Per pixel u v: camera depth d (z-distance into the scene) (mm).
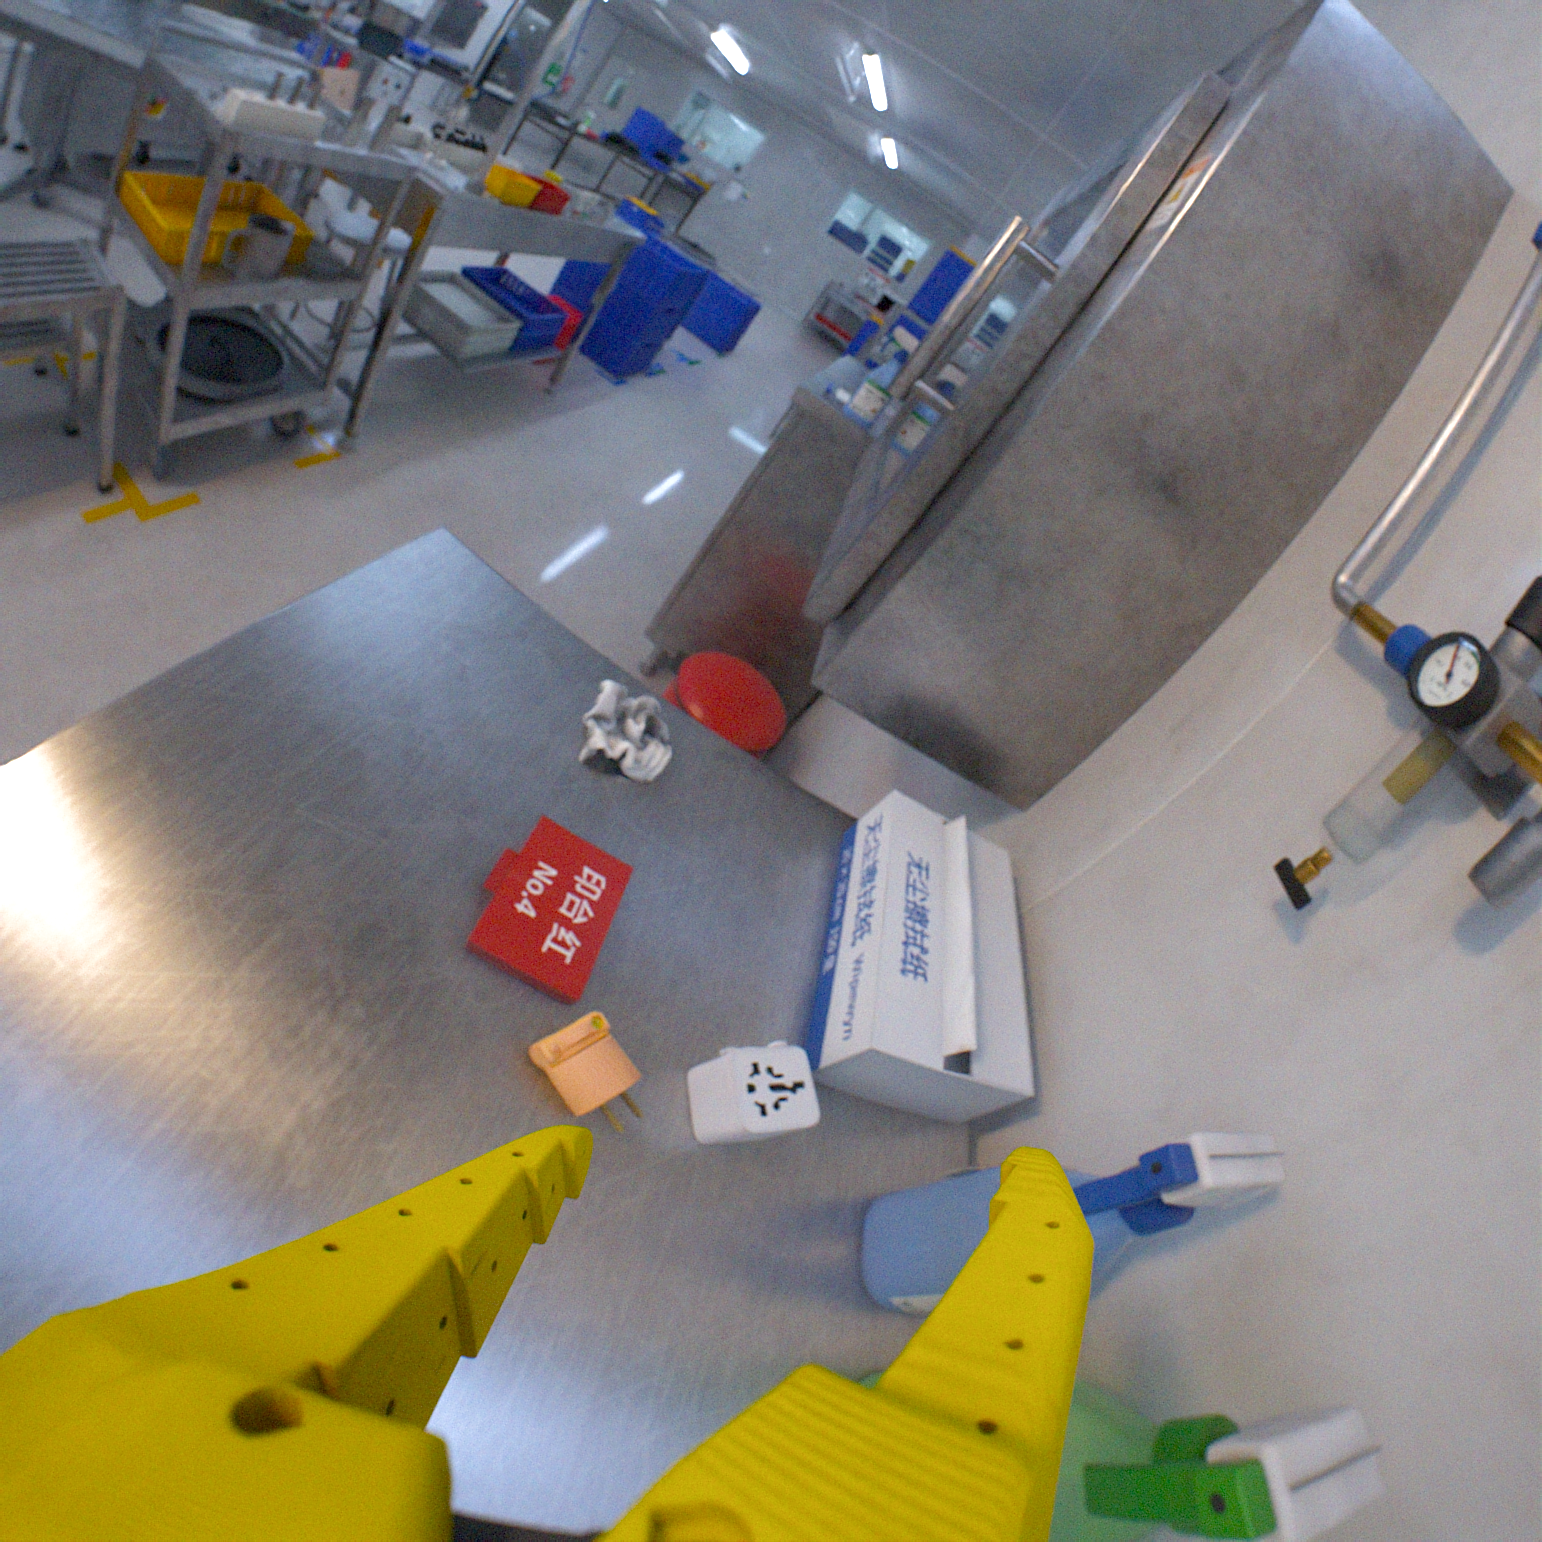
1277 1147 141
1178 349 422
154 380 903
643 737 419
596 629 1588
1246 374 419
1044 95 2808
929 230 8859
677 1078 225
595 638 1557
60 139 978
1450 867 178
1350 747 281
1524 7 368
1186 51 1692
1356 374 404
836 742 1159
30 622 510
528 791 335
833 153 8762
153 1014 100
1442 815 200
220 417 978
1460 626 254
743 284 5333
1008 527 469
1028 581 477
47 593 565
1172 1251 128
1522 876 123
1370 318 393
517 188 1501
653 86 8808
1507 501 260
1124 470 448
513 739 360
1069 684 494
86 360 906
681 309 3373
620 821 359
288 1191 83
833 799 965
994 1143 258
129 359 874
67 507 686
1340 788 269
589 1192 149
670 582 1991
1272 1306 79
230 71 854
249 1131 92
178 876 151
